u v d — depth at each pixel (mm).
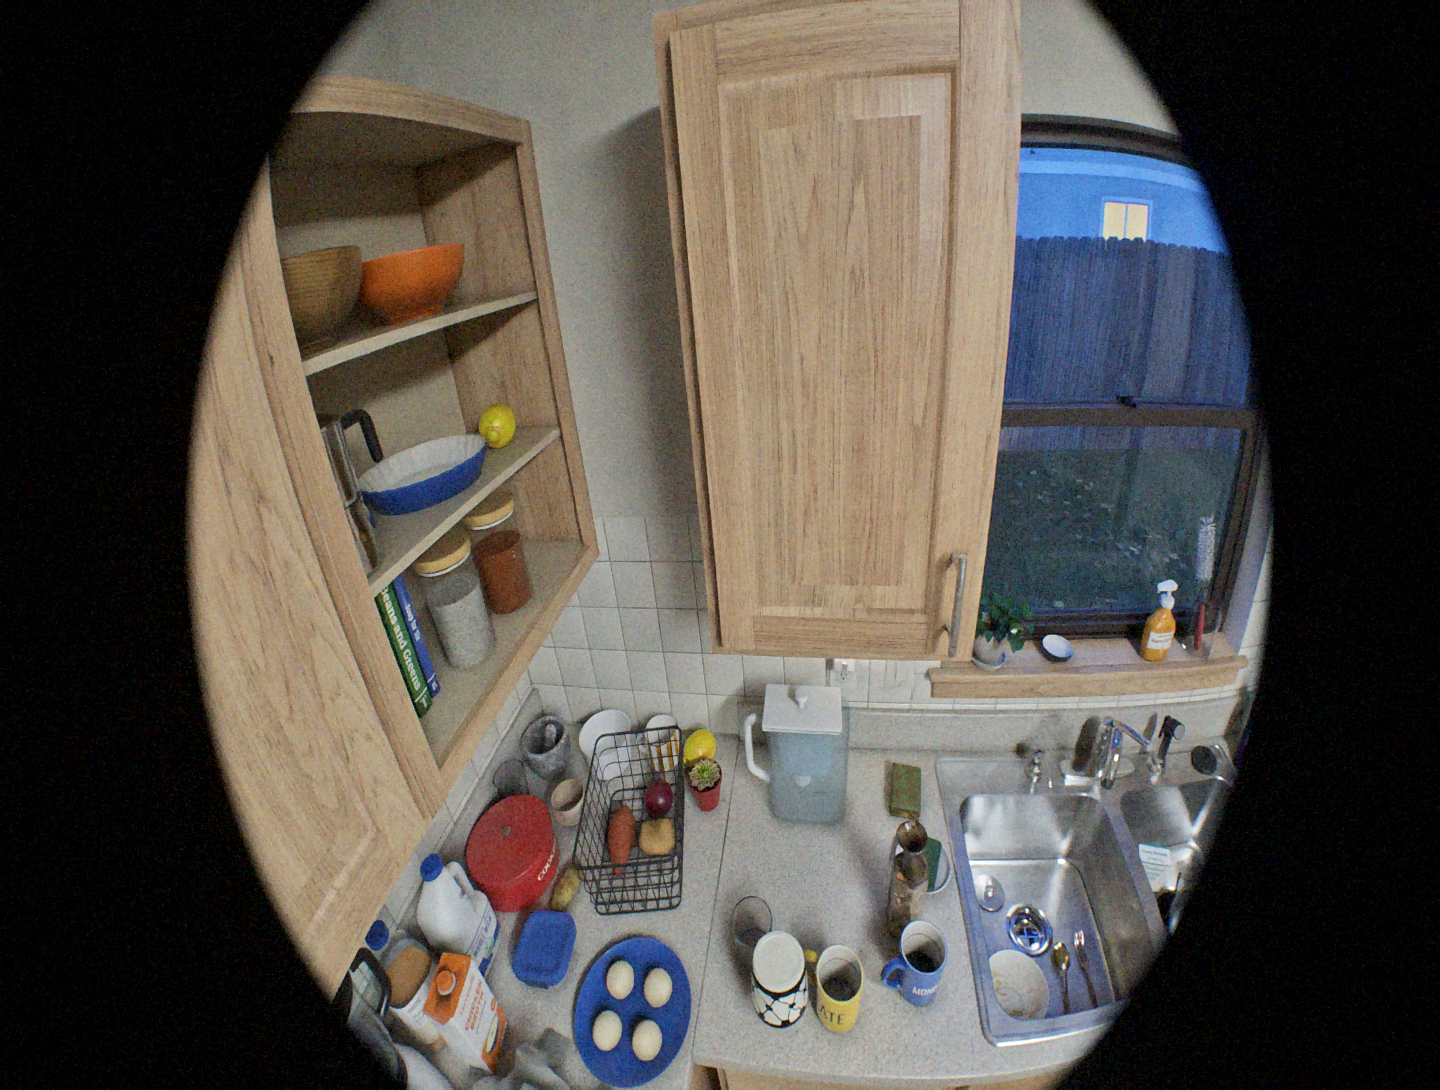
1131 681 1068
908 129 532
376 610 560
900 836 833
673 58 543
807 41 516
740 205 598
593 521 1168
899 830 838
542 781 1268
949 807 1090
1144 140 772
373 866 510
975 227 554
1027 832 1118
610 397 1054
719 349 658
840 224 581
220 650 350
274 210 625
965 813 1117
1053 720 1132
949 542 699
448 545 787
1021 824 1112
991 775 1138
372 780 521
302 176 671
